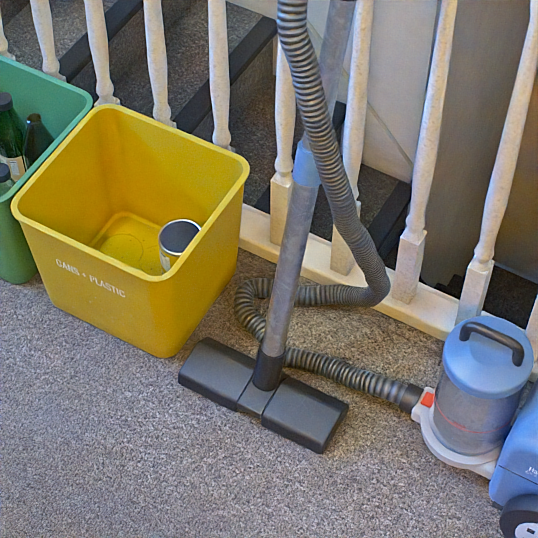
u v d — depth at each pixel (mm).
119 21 2654
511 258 5188
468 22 3010
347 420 1823
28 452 1785
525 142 4621
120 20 2657
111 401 1841
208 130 2892
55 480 1757
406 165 3112
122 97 2791
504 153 1544
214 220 1736
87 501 1737
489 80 3572
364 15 1497
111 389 1853
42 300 1954
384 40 2840
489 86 3610
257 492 1750
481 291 1782
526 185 4798
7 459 1777
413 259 1813
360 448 1794
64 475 1762
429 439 1721
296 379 1867
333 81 1471
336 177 1404
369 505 1737
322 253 1971
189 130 2728
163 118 1890
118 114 1878
